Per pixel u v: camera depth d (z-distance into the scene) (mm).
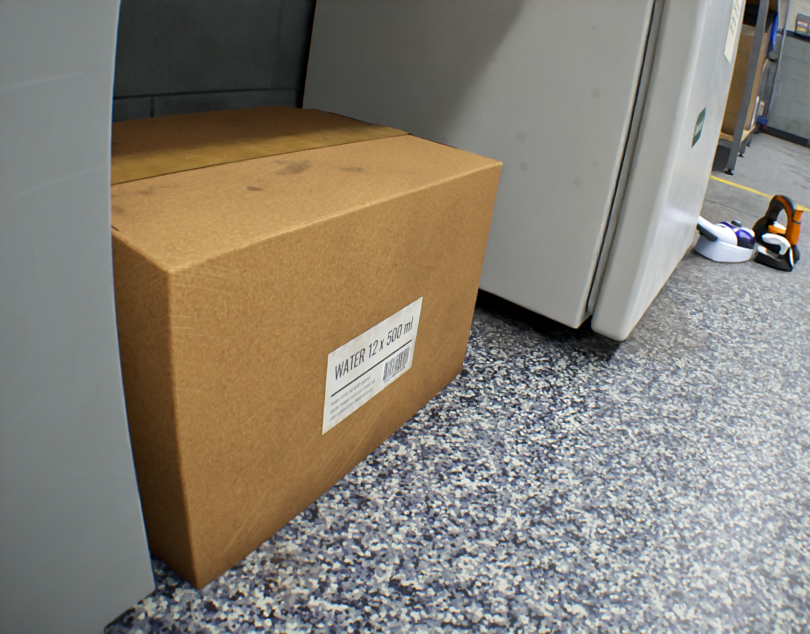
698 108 711
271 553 373
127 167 367
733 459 562
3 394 119
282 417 364
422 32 785
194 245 282
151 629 291
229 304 295
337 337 401
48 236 123
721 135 2459
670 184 656
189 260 267
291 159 461
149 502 319
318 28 883
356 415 458
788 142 5652
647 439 588
